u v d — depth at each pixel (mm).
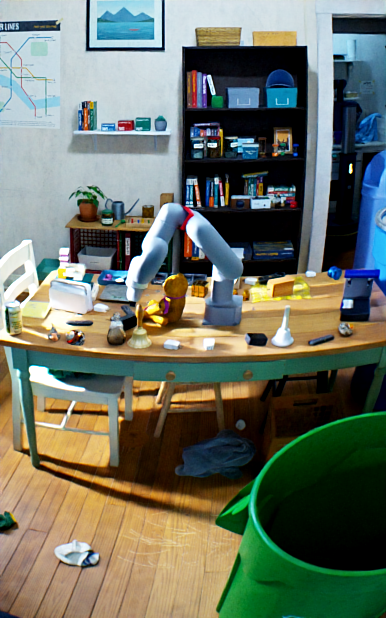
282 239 3408
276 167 3420
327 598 403
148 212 3459
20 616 714
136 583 920
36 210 3793
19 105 3807
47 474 1621
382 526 763
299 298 1869
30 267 2144
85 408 2192
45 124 3770
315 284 1993
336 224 4327
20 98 3805
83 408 2192
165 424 2021
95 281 2227
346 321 1587
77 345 1608
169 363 1516
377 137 5130
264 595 519
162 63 3612
